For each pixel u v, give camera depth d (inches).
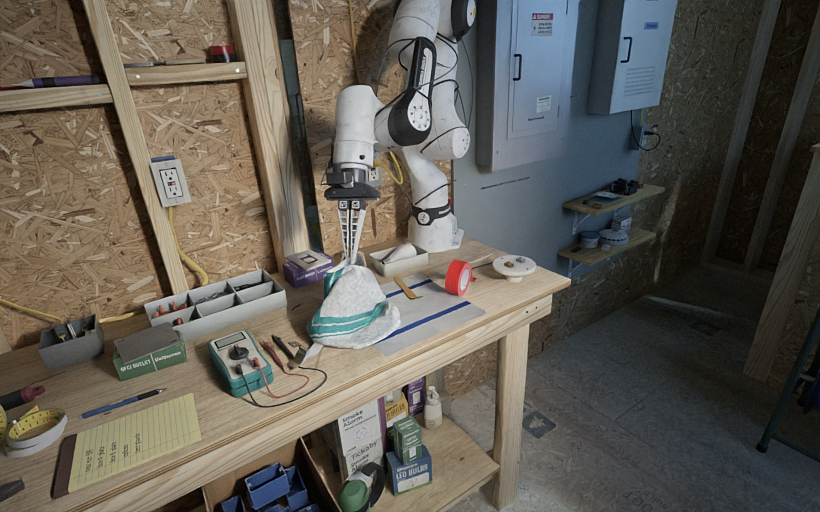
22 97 34.82
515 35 53.52
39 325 42.61
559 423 71.42
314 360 35.11
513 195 68.20
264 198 50.70
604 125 75.40
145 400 31.92
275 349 36.82
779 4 95.74
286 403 30.68
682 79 85.74
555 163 71.37
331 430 53.70
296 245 51.70
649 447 66.10
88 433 28.82
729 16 88.00
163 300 42.74
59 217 40.80
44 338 37.35
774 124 102.45
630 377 80.42
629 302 103.41
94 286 44.15
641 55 68.31
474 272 47.88
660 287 109.84
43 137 38.38
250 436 30.73
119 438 28.25
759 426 68.48
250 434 30.68
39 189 39.35
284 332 39.13
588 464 64.01
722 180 109.63
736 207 113.47
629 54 64.64
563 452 66.19
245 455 31.00
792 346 71.65
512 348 47.84
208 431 28.78
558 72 59.64
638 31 66.05
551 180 72.17
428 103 37.36
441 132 47.26
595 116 73.26
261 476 49.20
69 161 39.90
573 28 58.71
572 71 66.75
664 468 62.66
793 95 94.13
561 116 62.91
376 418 50.01
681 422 70.12
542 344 87.94
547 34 56.26
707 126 97.39
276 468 50.01
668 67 81.80
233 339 35.68
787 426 68.16
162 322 40.13
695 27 82.57
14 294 40.75
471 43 55.00
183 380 33.77
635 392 76.84
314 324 36.39
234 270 51.64
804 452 60.11
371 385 35.69
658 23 68.14
